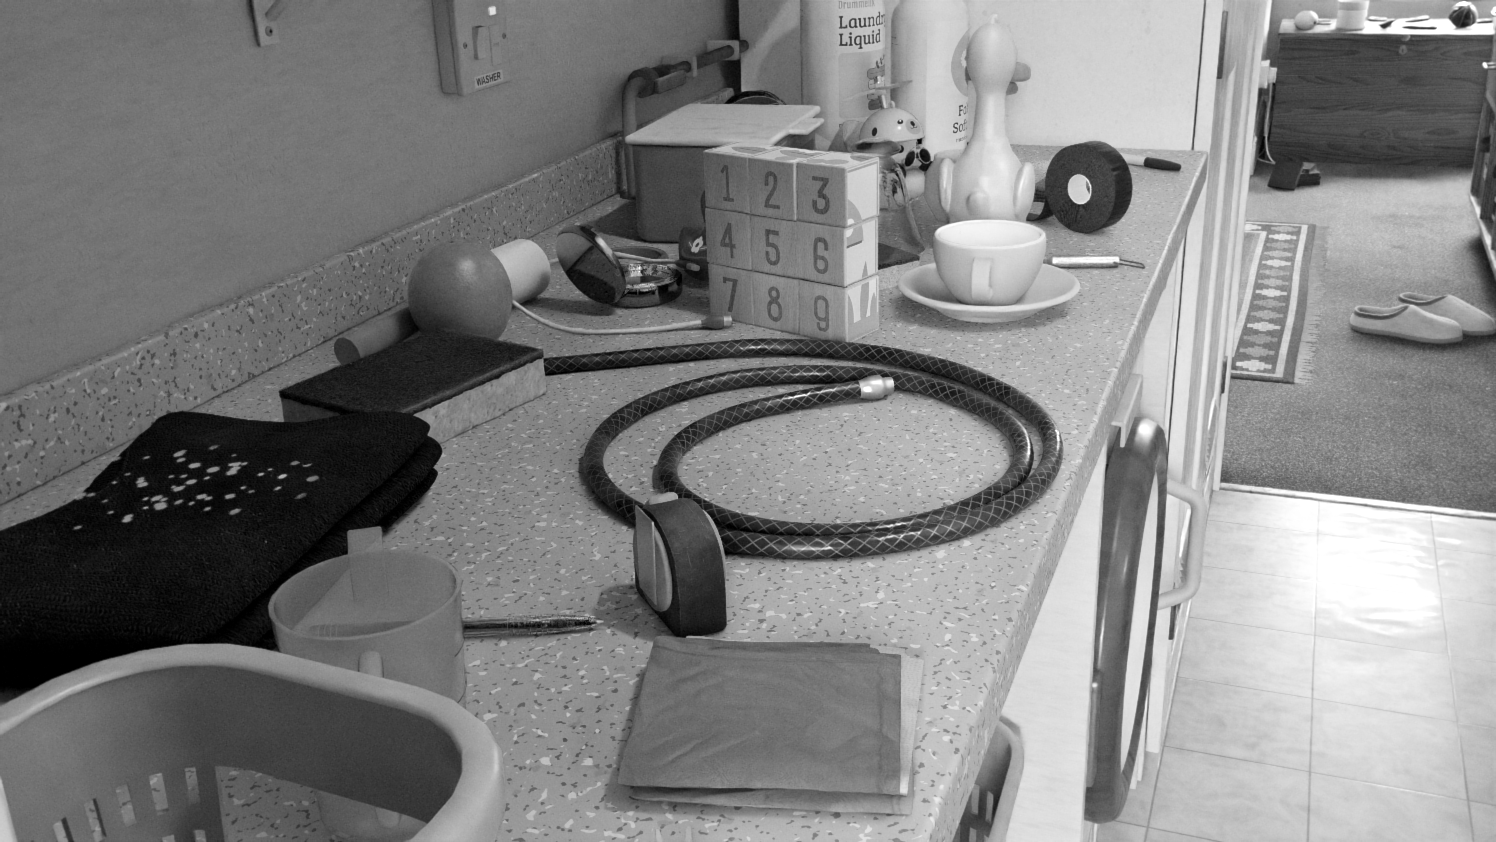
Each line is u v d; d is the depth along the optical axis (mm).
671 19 1745
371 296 1202
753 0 1861
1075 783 1354
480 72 1310
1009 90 1297
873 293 1116
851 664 650
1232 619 2470
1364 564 2637
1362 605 2500
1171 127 1730
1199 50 1690
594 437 913
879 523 784
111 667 452
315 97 1138
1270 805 1999
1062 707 1331
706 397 1008
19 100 880
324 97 1148
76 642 651
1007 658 695
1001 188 1293
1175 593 1803
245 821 580
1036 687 1333
